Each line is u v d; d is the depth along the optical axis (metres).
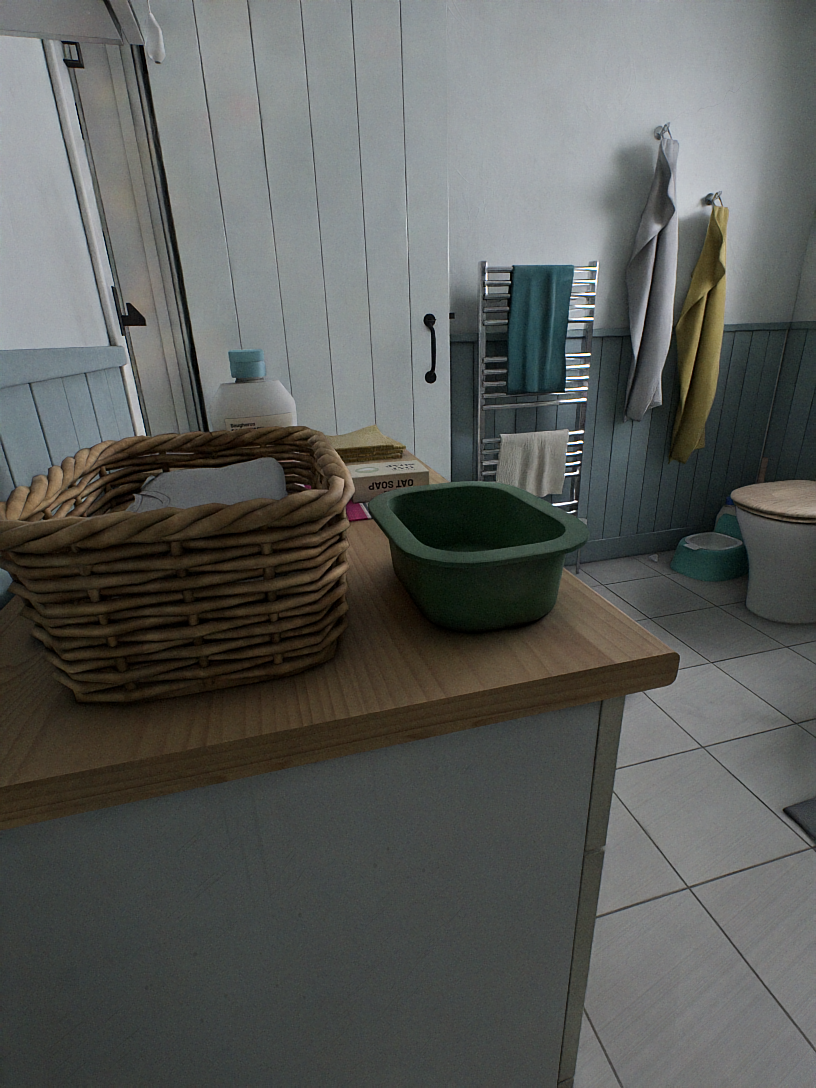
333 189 1.604
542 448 2.091
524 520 0.407
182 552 0.256
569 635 0.337
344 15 1.470
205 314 1.629
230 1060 0.361
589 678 0.305
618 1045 0.813
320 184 1.591
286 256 1.632
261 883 0.314
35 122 0.661
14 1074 0.315
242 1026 0.352
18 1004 0.298
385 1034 0.396
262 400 0.500
